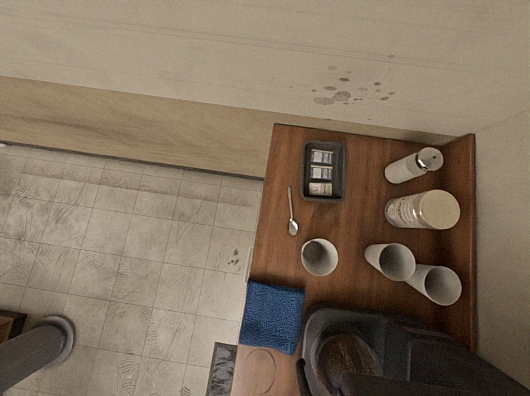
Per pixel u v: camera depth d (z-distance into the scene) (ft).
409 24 0.847
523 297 1.115
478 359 1.052
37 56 1.415
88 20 1.061
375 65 1.074
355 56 1.038
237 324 4.133
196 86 1.486
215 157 3.290
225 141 2.509
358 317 1.437
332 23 0.890
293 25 0.925
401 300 1.590
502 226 1.268
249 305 1.514
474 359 1.046
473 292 1.351
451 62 0.992
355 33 0.919
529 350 1.059
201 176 4.626
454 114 1.371
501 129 1.359
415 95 1.249
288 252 1.653
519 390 0.853
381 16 0.833
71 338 4.048
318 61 1.103
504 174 1.301
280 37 0.994
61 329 4.072
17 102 2.264
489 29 0.821
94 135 3.074
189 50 1.160
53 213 4.515
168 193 4.569
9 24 1.167
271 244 1.664
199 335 4.106
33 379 4.001
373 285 1.609
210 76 1.355
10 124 3.155
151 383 3.976
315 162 1.761
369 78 1.169
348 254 1.648
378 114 1.497
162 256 4.354
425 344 1.127
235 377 1.514
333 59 1.076
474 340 1.306
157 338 4.102
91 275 4.302
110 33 1.124
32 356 3.469
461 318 1.390
